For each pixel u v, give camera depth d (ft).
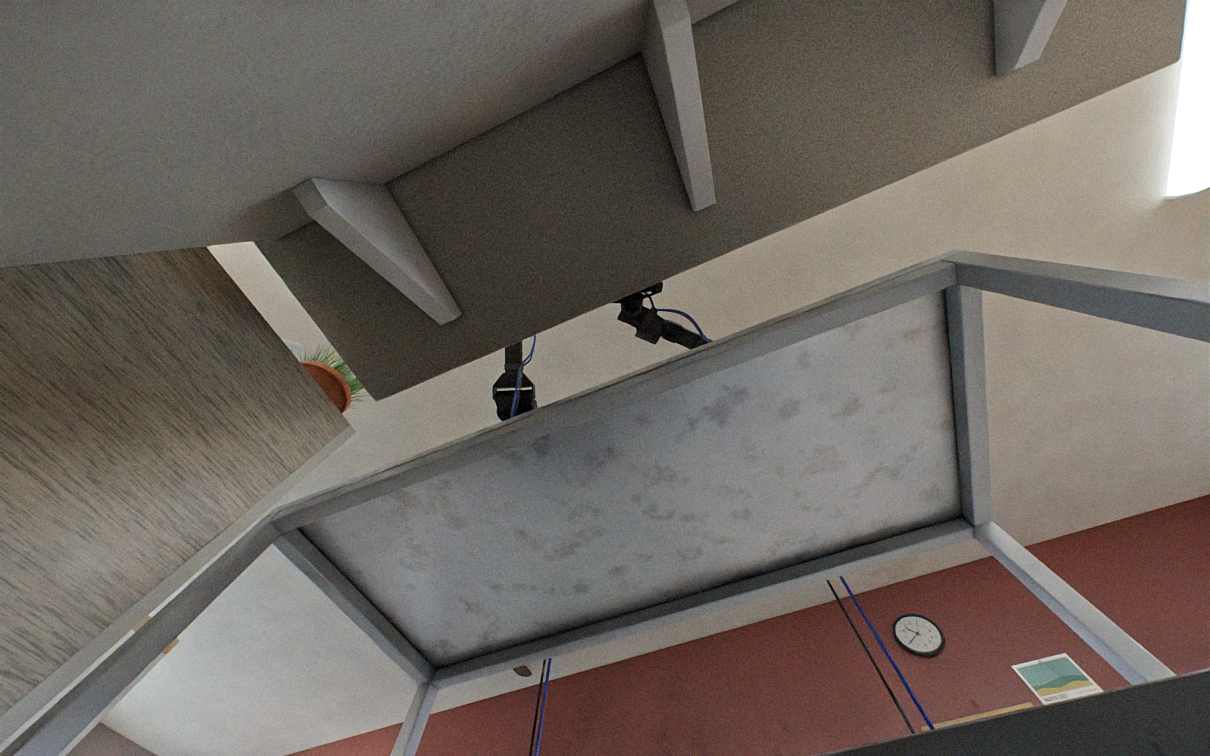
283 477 1.824
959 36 1.769
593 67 1.708
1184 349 7.880
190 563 1.415
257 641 10.966
